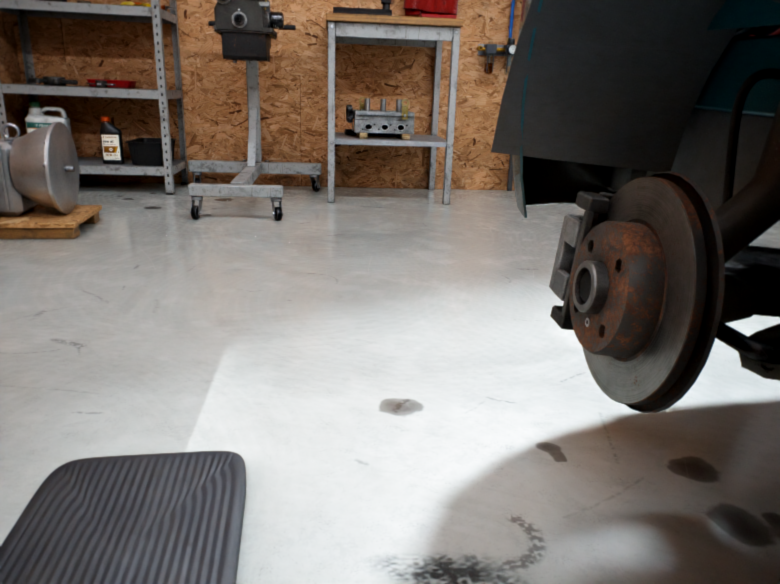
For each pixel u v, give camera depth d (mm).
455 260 2256
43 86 3143
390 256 2279
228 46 2922
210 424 1117
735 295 667
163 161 3299
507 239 2609
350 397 1231
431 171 3799
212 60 3546
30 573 734
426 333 1568
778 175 638
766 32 1086
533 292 1923
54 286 1823
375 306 1750
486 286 1966
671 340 591
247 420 1134
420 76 3678
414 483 970
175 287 1851
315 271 2061
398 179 3844
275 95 3633
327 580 775
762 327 1695
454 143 3812
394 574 788
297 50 3573
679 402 1260
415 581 778
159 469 936
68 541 785
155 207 3005
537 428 1142
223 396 1218
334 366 1365
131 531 807
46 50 3454
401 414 1173
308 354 1421
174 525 817
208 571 744
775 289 939
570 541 857
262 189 2769
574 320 724
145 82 3548
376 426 1129
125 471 928
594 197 729
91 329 1521
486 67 3608
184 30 3488
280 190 2778
